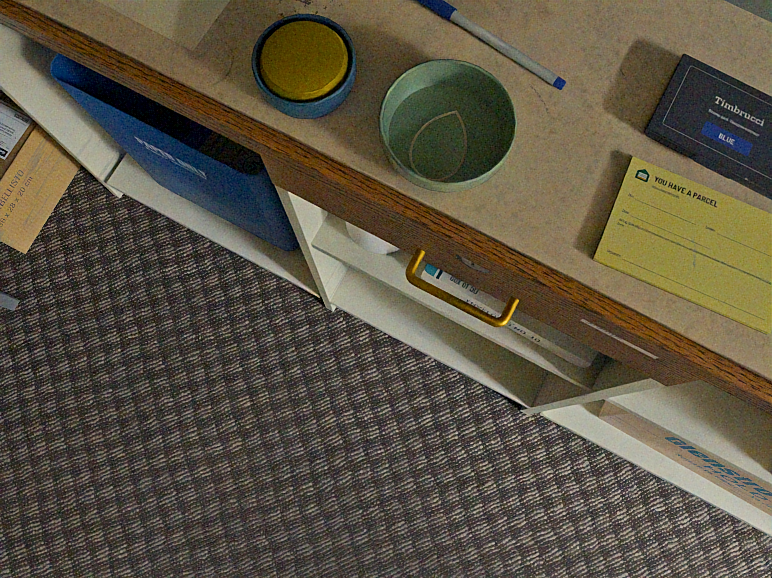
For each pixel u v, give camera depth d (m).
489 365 1.261
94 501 1.300
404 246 0.627
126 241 1.420
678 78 0.518
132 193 1.339
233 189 1.014
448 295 0.600
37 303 1.390
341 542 1.284
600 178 0.513
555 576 1.270
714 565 1.274
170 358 1.364
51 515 1.294
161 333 1.376
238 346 1.370
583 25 0.544
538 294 0.519
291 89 0.492
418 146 0.515
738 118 0.510
